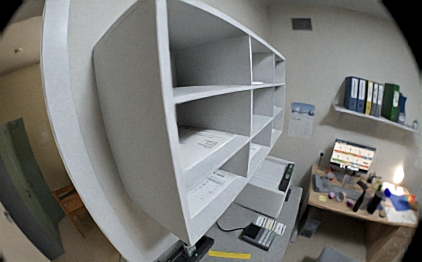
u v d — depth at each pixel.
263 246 0.654
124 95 0.244
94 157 0.378
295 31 1.191
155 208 0.344
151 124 0.217
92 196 0.373
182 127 0.575
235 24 0.268
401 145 0.725
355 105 0.907
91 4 0.232
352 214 0.822
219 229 0.834
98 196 0.389
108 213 0.422
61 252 1.156
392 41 0.443
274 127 0.949
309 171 1.683
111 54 0.232
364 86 0.785
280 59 0.730
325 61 1.133
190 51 0.466
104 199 0.407
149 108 0.207
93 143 0.369
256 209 0.917
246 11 0.888
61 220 1.706
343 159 1.204
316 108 1.398
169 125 0.197
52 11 0.151
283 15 1.176
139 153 0.281
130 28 0.173
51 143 1.940
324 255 0.803
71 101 0.285
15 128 0.983
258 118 0.648
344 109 0.994
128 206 0.499
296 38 1.224
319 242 1.284
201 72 0.474
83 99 0.320
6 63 0.655
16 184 0.785
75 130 0.310
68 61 0.249
